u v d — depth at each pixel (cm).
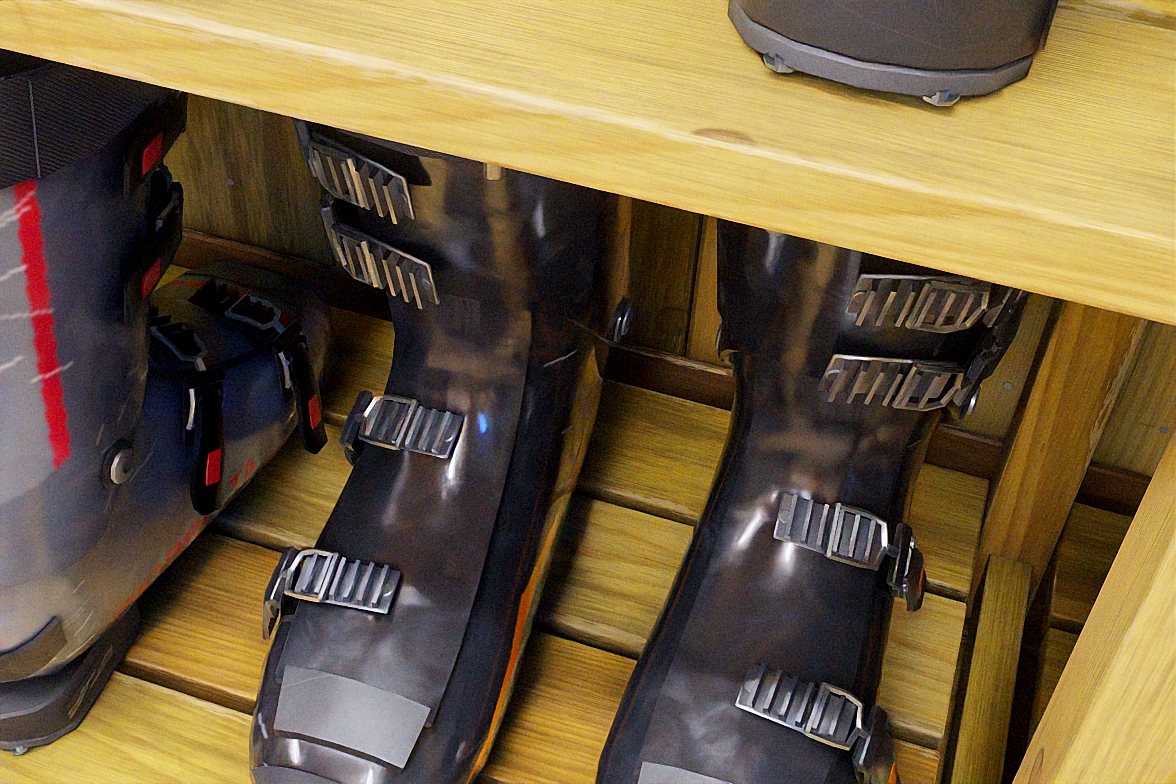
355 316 90.8
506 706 65.7
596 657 72.7
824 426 60.5
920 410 56.0
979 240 29.2
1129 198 28.8
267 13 32.4
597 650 73.0
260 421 74.3
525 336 62.7
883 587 63.6
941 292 50.9
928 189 28.9
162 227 58.6
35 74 47.3
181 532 70.1
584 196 56.2
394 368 66.3
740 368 63.3
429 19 32.6
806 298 53.6
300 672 61.6
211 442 68.6
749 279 55.2
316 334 80.0
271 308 75.9
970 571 78.1
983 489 82.5
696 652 61.3
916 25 29.4
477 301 60.1
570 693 71.1
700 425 85.2
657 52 32.0
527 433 66.0
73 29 33.3
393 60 31.2
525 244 56.7
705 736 59.4
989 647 76.9
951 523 80.5
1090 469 83.6
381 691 60.8
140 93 52.2
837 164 29.2
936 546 79.2
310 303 81.5
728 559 62.6
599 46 32.1
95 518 60.7
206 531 77.4
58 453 57.1
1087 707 36.4
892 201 29.2
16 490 56.6
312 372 76.7
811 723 58.8
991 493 81.2
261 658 71.7
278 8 32.6
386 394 65.4
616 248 63.1
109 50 33.3
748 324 57.4
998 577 80.5
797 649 60.8
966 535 79.9
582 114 30.3
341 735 60.0
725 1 33.9
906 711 71.3
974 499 81.9
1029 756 43.5
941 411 62.9
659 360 88.9
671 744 59.5
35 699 65.8
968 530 80.2
